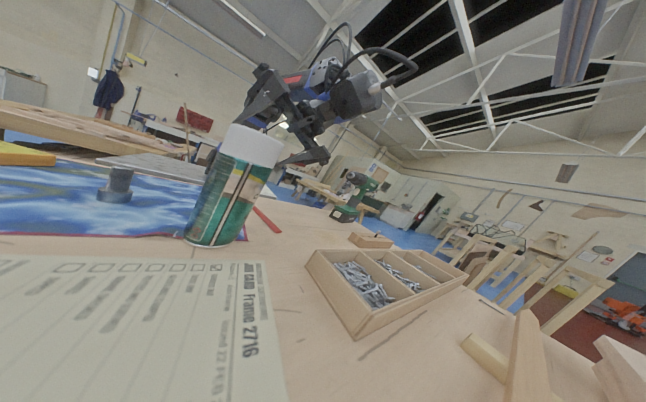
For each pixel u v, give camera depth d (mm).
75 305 99
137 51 3467
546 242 4699
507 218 5434
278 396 90
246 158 164
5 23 2700
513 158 5801
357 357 127
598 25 1331
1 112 974
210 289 140
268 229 303
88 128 1225
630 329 2668
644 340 2609
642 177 3964
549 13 2477
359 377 114
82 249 137
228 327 116
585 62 1600
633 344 2249
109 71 3184
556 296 3559
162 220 212
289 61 4221
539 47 2911
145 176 350
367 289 198
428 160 8102
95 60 3129
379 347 143
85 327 91
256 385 92
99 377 76
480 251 1585
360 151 7326
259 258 208
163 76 3797
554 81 1867
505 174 5822
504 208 5563
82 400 69
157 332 100
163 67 3734
